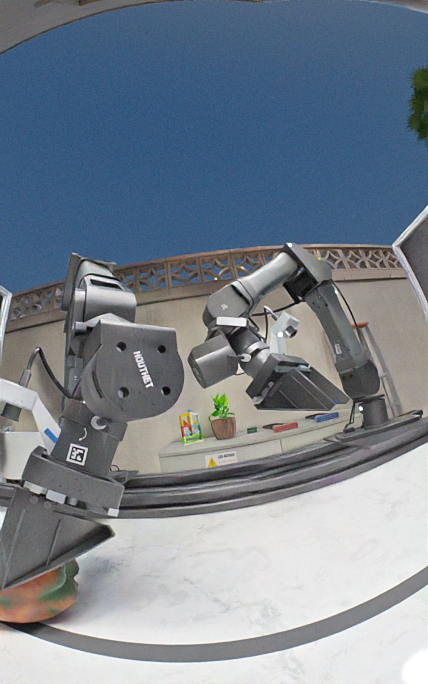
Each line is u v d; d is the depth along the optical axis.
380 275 1.915
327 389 0.311
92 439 0.156
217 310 0.379
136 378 0.130
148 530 0.250
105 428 0.164
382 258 2.093
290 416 1.541
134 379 0.129
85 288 0.198
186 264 2.059
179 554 0.189
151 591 0.128
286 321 0.319
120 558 0.179
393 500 0.194
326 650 0.051
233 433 1.297
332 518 0.208
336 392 0.300
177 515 0.291
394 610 0.060
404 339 1.732
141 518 0.288
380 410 0.388
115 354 0.126
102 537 0.114
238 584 0.133
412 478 0.223
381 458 0.315
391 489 0.221
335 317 0.441
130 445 1.466
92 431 0.159
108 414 0.135
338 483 0.302
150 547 0.205
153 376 0.138
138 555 0.187
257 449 1.073
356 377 0.410
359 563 0.120
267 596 0.112
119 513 0.288
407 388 1.592
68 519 0.112
